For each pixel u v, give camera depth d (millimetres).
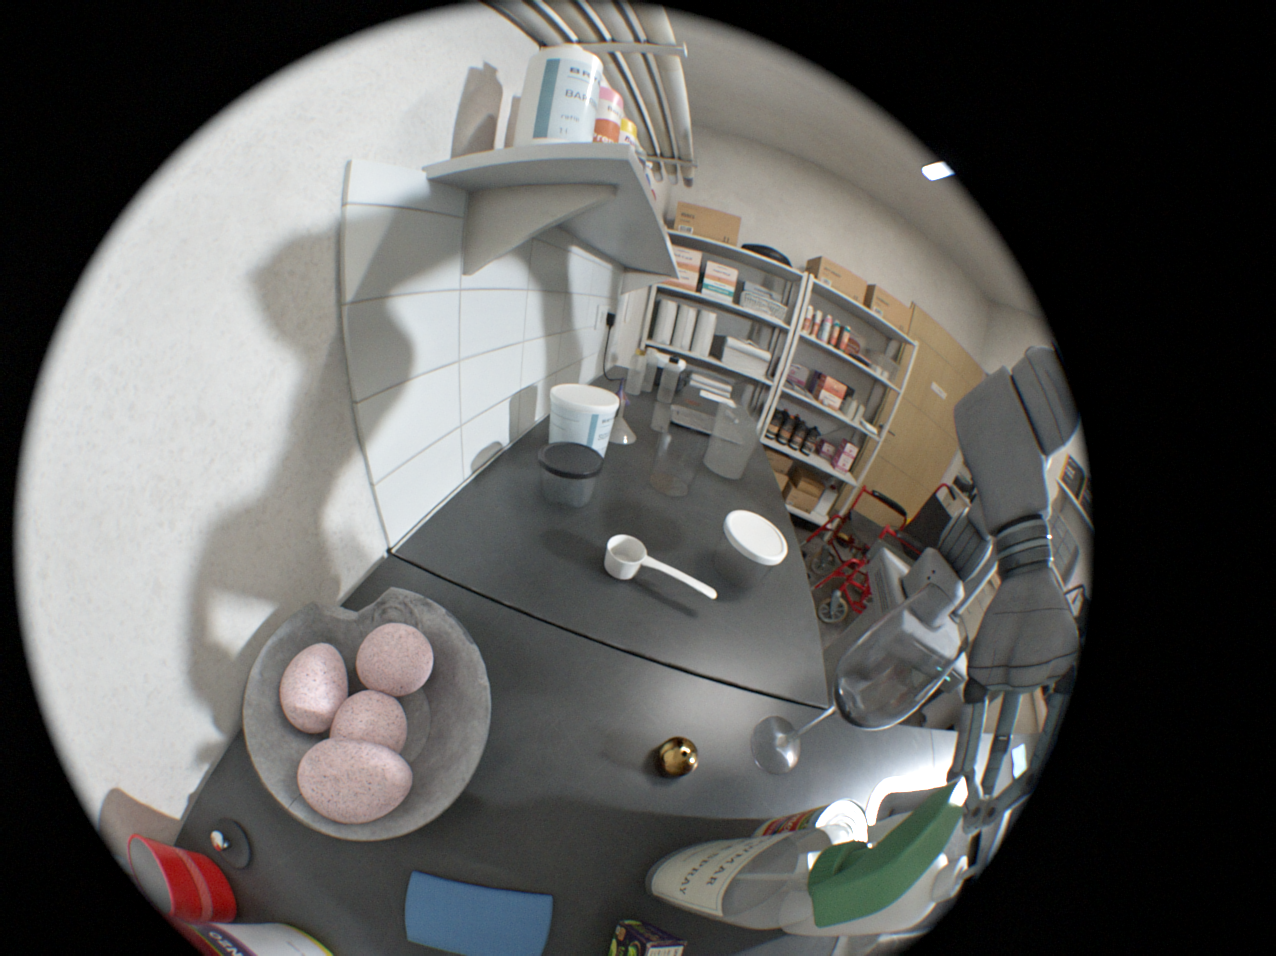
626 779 236
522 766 240
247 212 73
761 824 192
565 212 241
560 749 255
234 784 151
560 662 321
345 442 288
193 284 74
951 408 1088
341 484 302
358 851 155
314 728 183
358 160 112
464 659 247
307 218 124
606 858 182
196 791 123
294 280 152
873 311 1046
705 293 1550
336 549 321
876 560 556
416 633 237
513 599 373
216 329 113
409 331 295
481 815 203
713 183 1178
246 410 170
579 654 329
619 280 970
